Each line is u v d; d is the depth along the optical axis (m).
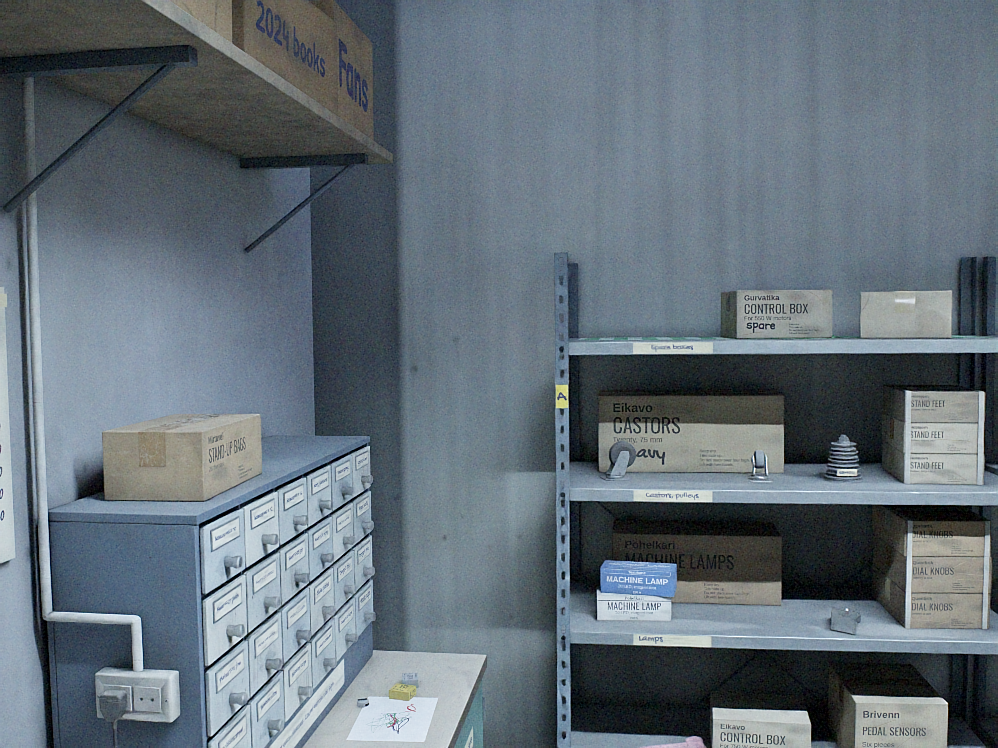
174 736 1.521
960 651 2.370
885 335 2.444
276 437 2.490
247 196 2.420
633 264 2.928
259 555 1.737
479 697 2.464
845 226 2.836
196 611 1.503
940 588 2.458
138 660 1.502
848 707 2.567
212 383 2.214
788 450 2.896
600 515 2.986
